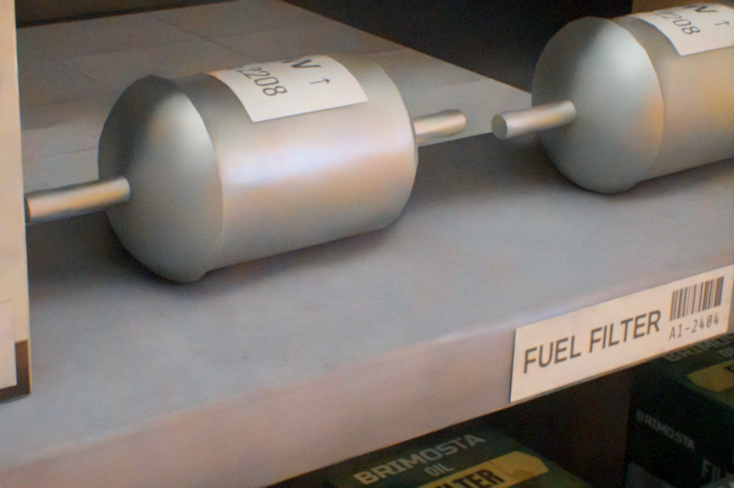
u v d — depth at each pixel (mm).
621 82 520
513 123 516
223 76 459
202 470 402
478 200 539
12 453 370
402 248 496
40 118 603
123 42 709
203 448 400
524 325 455
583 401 1066
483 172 565
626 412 1098
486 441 781
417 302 458
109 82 651
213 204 437
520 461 764
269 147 448
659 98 519
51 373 409
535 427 1046
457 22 766
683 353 881
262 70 466
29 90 636
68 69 666
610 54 523
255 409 406
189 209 438
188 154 435
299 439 418
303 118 457
